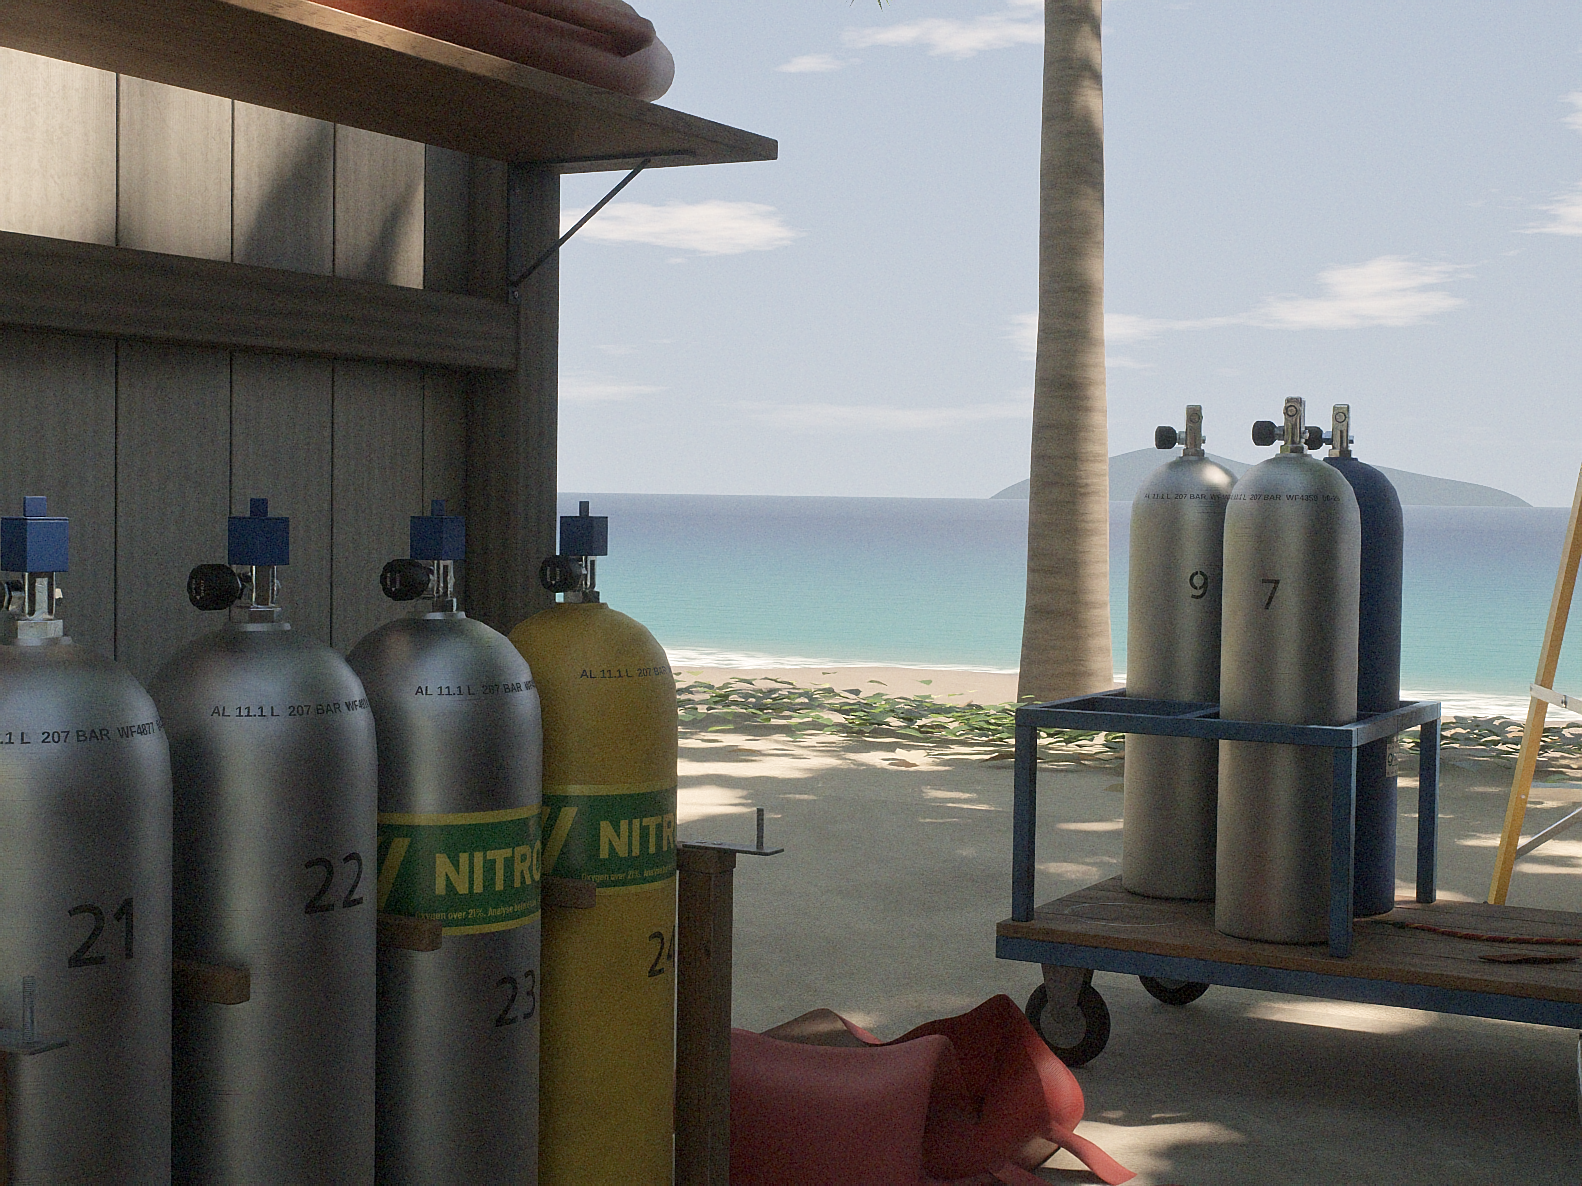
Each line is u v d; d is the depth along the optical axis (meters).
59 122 1.832
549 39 1.965
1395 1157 2.733
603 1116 2.041
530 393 2.300
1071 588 9.445
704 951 2.171
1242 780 3.042
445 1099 1.843
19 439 1.806
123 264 1.812
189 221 1.964
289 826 1.649
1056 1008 3.138
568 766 2.022
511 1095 1.879
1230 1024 3.415
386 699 1.836
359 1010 1.705
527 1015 1.895
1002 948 3.143
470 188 2.306
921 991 3.616
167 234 1.941
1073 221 9.703
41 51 1.701
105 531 1.890
